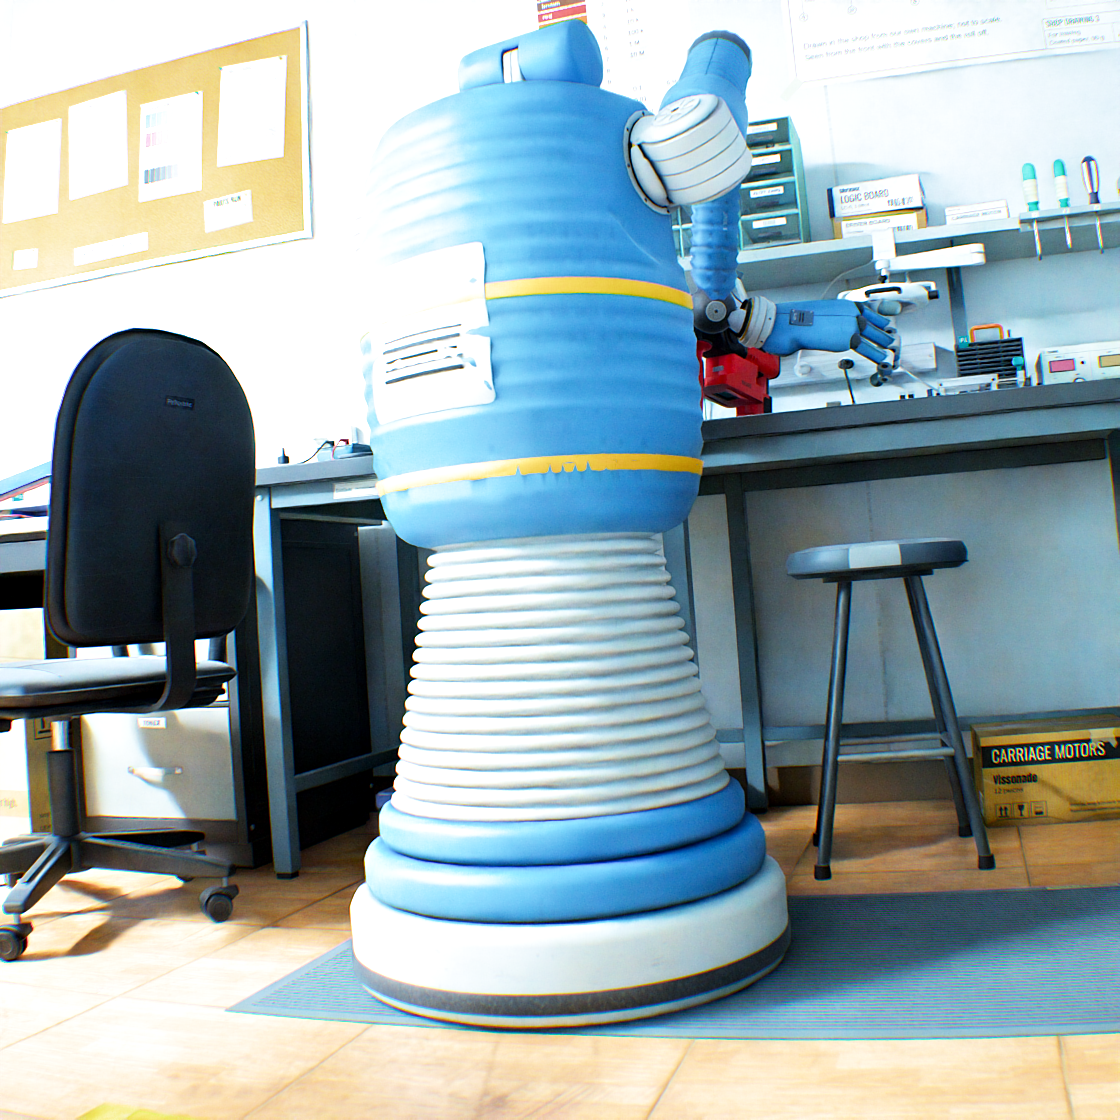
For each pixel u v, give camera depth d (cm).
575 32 181.1
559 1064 131.6
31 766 247.4
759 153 270.8
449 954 145.2
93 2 361.6
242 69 341.0
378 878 158.6
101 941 190.8
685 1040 136.5
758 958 152.2
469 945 144.3
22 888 184.5
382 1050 138.6
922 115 286.3
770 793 283.2
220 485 215.1
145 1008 155.9
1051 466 271.8
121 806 251.9
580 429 156.0
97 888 230.7
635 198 165.4
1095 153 274.0
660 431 162.1
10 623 265.6
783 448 214.8
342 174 329.9
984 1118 107.3
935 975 150.6
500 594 161.7
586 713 155.2
